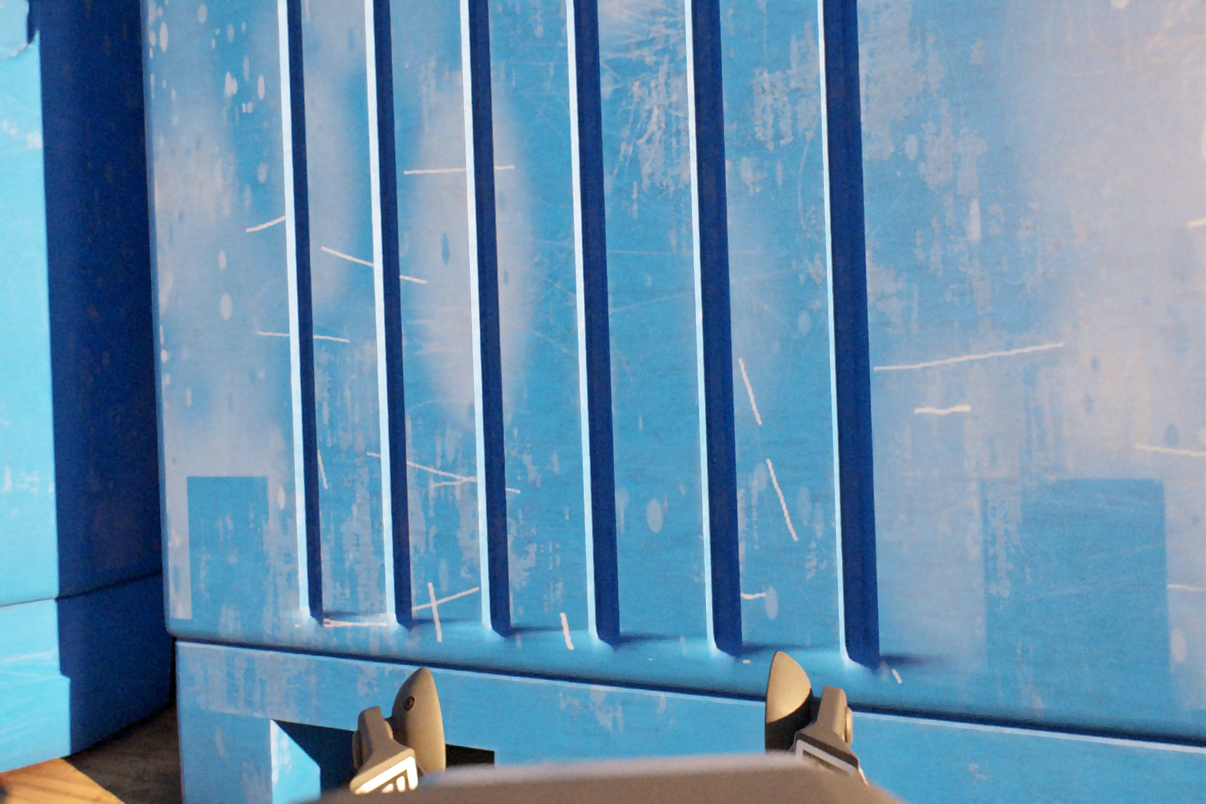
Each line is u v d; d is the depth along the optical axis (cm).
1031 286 36.0
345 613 49.9
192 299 54.1
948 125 37.1
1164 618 34.3
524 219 45.0
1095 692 35.3
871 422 38.5
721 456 42.3
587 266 44.7
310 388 52.1
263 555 52.2
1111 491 35.0
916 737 38.7
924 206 37.5
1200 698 33.9
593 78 44.6
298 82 52.1
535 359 44.9
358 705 50.5
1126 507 34.8
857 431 39.8
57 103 70.1
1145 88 34.3
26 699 68.5
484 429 46.9
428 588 47.7
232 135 52.6
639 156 42.5
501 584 47.2
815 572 39.6
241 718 54.0
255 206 52.0
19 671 68.2
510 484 45.6
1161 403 34.2
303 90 51.9
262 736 53.3
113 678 74.7
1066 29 35.3
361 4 48.8
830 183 39.8
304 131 51.9
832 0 40.0
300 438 51.5
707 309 42.5
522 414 45.3
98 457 72.8
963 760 37.9
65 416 70.1
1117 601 34.9
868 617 39.4
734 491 41.2
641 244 42.6
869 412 38.7
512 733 46.6
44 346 69.2
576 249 44.0
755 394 40.5
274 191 51.4
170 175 54.7
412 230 47.7
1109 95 34.8
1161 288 34.2
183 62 54.1
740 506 40.9
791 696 18.4
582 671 44.2
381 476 48.8
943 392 37.3
